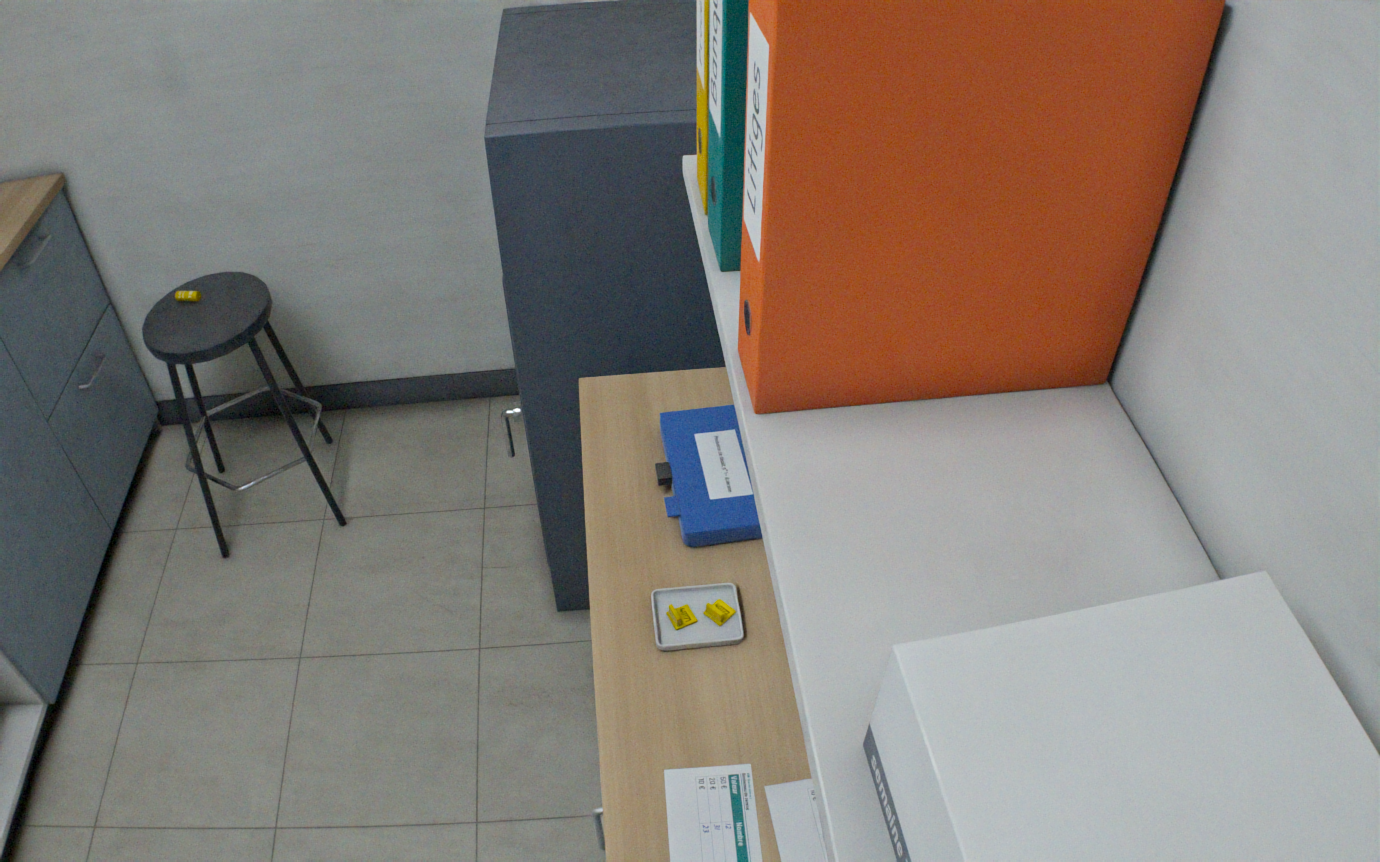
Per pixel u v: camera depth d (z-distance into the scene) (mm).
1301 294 485
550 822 1934
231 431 2804
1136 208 604
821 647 556
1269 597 448
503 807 1958
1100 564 593
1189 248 595
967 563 598
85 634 2256
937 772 392
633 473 1418
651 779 1070
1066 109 547
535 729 2097
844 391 692
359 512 2566
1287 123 477
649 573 1286
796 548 610
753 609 1241
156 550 2464
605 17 1836
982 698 417
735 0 658
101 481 2366
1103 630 440
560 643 2264
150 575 2401
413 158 2324
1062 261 630
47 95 2050
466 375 2825
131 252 2395
